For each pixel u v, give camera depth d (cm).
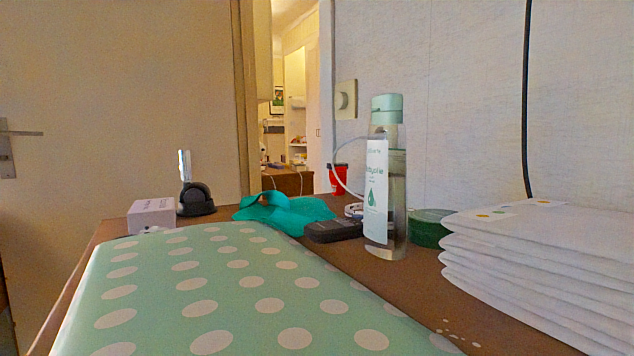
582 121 33.1
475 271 23.9
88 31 119.9
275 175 183.0
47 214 120.2
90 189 126.3
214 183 152.0
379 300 22.5
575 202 34.3
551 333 19.4
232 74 150.1
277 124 625.6
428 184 52.4
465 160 45.8
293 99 515.4
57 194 121.0
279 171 197.9
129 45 127.3
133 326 19.2
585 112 32.8
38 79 114.1
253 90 161.4
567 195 34.9
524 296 20.6
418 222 35.3
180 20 135.8
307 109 444.7
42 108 115.7
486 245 22.9
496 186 42.0
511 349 18.7
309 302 21.6
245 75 157.4
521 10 37.3
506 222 22.7
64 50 116.9
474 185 44.9
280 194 52.6
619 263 16.4
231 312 20.2
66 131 120.1
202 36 141.1
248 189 166.9
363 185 68.7
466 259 24.0
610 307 17.0
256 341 17.3
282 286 23.8
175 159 141.5
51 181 119.6
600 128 31.8
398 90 56.6
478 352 18.5
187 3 136.4
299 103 511.2
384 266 30.6
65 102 118.9
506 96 39.8
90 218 127.5
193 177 146.5
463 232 24.7
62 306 24.4
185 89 140.1
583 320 17.8
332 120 75.7
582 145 33.3
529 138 37.8
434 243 34.6
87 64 121.0
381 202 31.0
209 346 17.0
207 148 148.2
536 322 20.2
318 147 426.0
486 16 41.1
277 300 21.7
